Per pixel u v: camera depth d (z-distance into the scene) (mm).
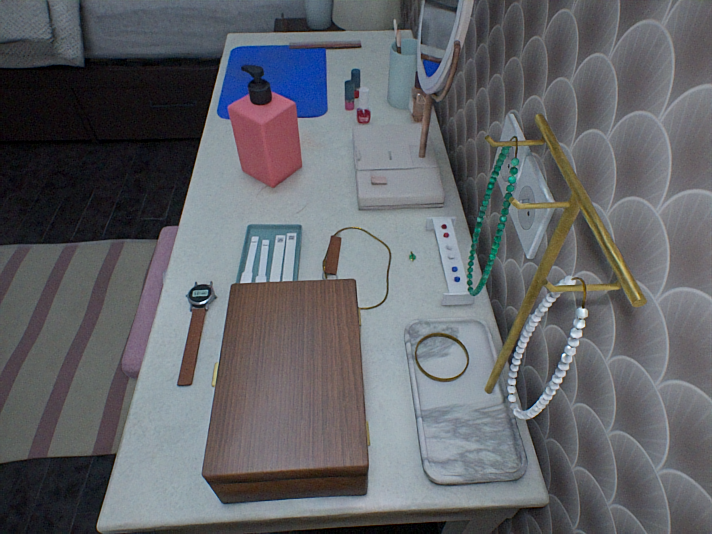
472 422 543
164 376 589
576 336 302
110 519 488
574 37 449
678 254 324
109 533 492
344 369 498
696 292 309
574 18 448
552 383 338
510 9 602
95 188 1977
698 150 304
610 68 393
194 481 510
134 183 1997
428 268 702
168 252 1127
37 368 1441
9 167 2058
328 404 473
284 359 506
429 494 502
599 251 417
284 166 811
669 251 332
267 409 470
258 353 511
